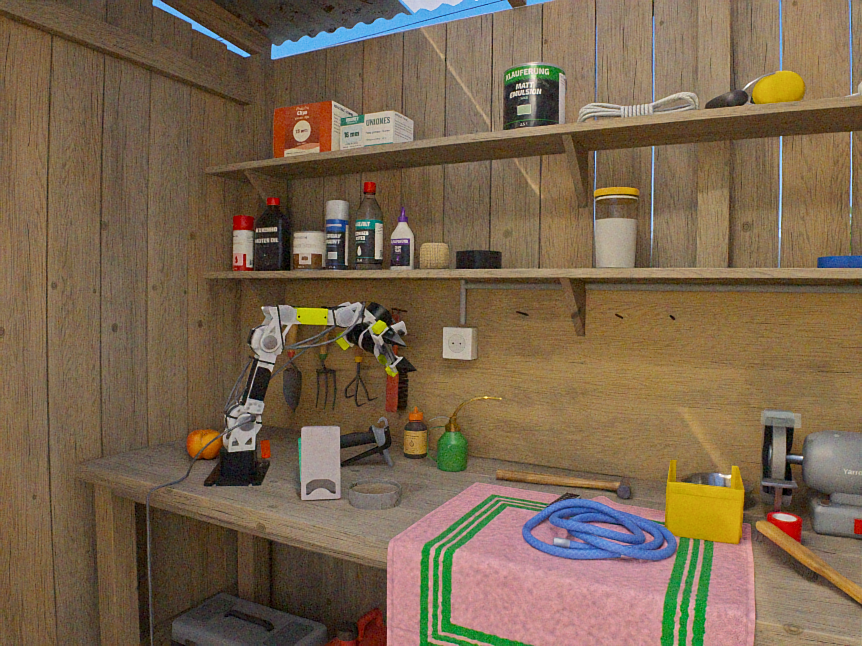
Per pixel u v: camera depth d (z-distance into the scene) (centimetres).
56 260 146.4
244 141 201.4
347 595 194.5
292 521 115.4
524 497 129.3
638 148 150.3
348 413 183.5
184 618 164.2
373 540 106.9
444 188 176.3
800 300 128.2
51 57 143.1
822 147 131.6
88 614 155.1
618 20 151.6
